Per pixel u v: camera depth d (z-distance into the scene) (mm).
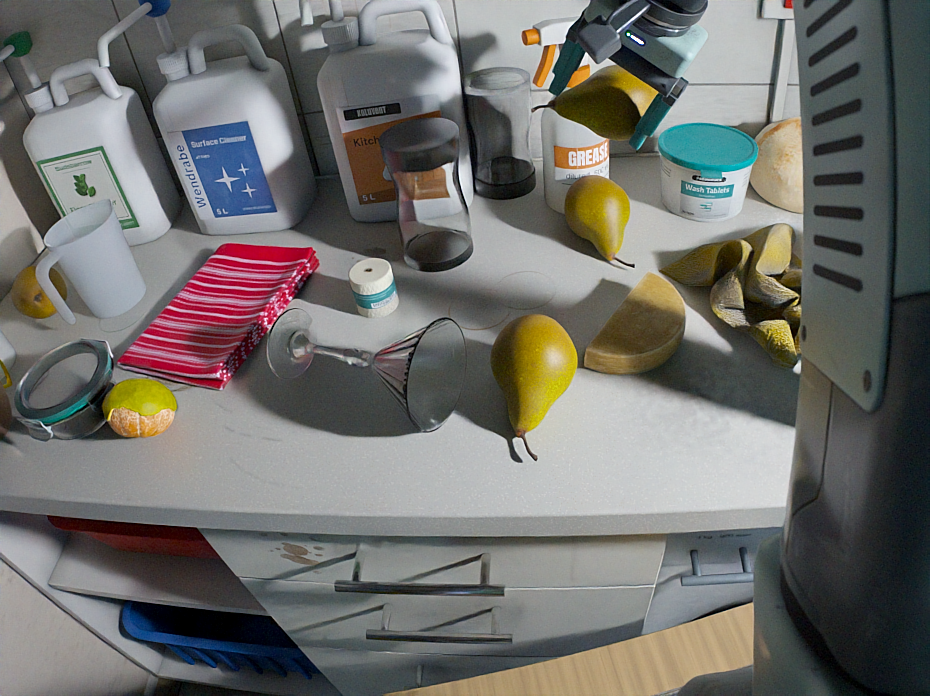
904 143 91
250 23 809
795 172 724
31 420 567
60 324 785
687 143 753
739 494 486
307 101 891
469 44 819
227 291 762
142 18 803
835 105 116
